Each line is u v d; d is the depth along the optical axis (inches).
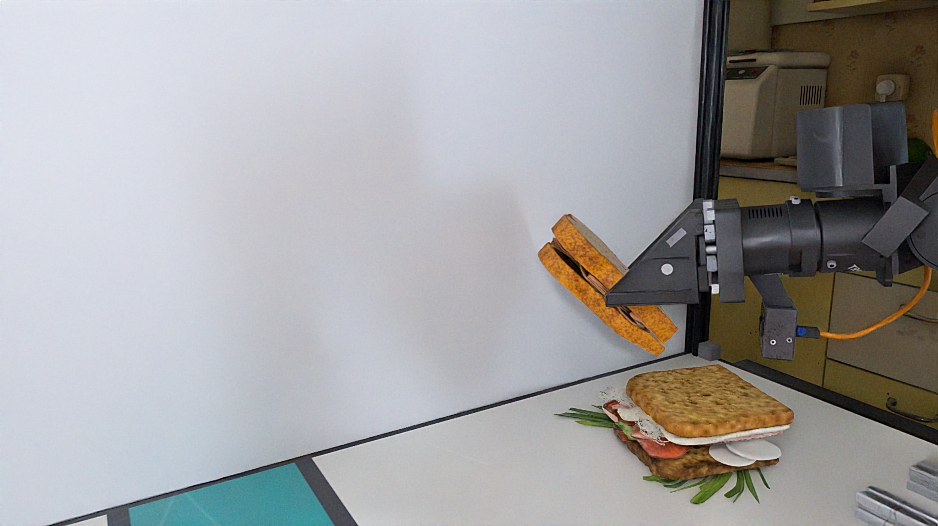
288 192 21.75
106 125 18.88
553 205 27.08
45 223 18.61
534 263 27.17
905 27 71.80
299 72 21.19
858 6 67.45
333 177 22.38
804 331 20.99
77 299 19.36
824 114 19.41
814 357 66.53
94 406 20.13
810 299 66.05
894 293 59.07
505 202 25.92
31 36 17.65
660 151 29.37
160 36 19.11
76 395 19.83
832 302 64.15
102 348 19.93
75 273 19.21
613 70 27.26
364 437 24.86
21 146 18.01
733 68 75.77
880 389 61.29
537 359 28.21
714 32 28.63
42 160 18.30
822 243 19.92
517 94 25.26
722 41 28.93
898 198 18.19
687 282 21.05
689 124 29.91
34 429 19.46
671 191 30.16
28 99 17.88
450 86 23.84
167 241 20.24
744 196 70.97
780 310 20.81
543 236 27.13
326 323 23.26
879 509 18.97
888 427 24.88
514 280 26.84
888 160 19.18
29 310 18.82
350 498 21.17
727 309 74.87
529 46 25.11
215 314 21.35
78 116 18.51
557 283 27.95
